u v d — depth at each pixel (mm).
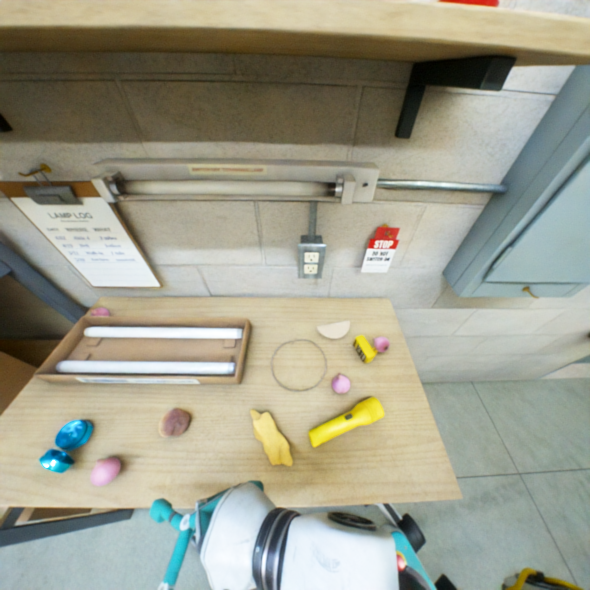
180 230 532
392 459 410
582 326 920
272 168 393
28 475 371
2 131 352
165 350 551
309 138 394
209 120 370
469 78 212
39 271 620
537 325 904
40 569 809
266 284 682
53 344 848
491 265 500
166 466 391
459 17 144
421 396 495
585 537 912
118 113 357
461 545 896
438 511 972
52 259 588
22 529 545
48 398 462
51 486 363
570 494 1015
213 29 147
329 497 369
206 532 208
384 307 682
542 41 152
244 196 430
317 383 511
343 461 406
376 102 356
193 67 319
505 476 1064
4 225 505
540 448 1150
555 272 501
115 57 307
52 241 513
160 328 570
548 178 361
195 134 384
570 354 1143
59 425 428
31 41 197
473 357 1130
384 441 431
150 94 341
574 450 1145
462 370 1264
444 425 1227
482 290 566
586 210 381
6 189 421
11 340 852
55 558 831
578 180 341
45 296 616
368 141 399
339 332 598
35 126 365
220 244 566
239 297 693
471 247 537
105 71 318
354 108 362
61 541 864
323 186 387
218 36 168
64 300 664
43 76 318
